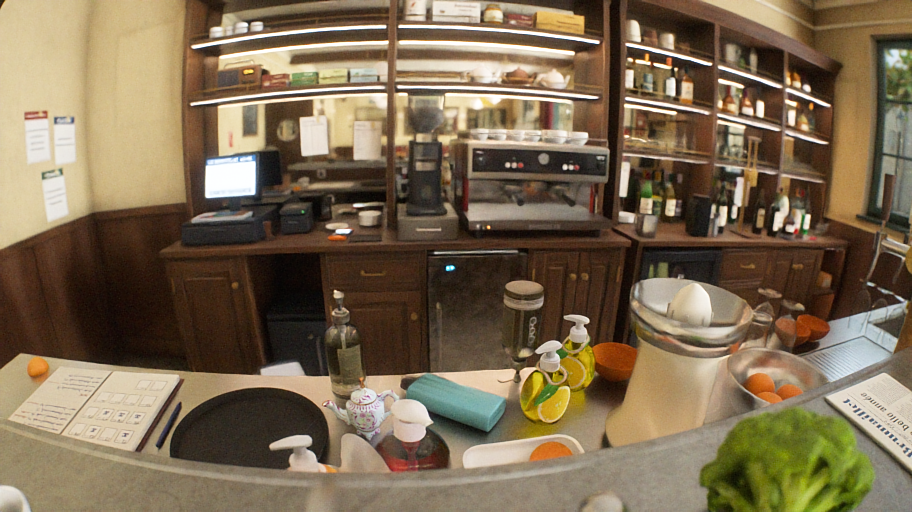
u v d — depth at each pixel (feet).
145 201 6.779
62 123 5.154
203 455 1.832
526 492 1.086
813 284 7.715
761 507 0.687
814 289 7.774
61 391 1.936
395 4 5.809
